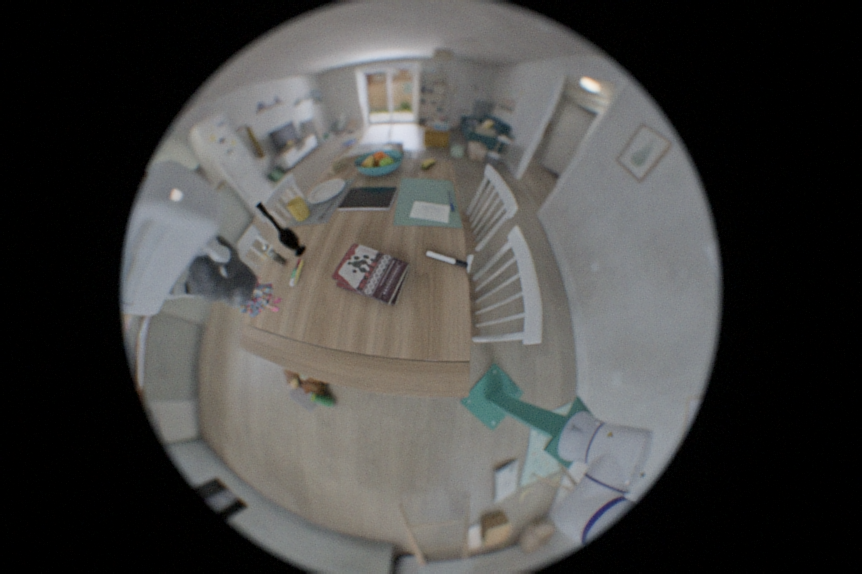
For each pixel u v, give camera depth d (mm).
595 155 612
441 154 2320
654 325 327
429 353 383
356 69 1506
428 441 823
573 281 1225
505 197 591
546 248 1526
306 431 761
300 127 2095
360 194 601
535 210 1811
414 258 486
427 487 645
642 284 453
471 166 2172
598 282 900
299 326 388
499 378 998
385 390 342
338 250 491
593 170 710
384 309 421
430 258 488
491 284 1301
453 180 681
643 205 337
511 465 673
